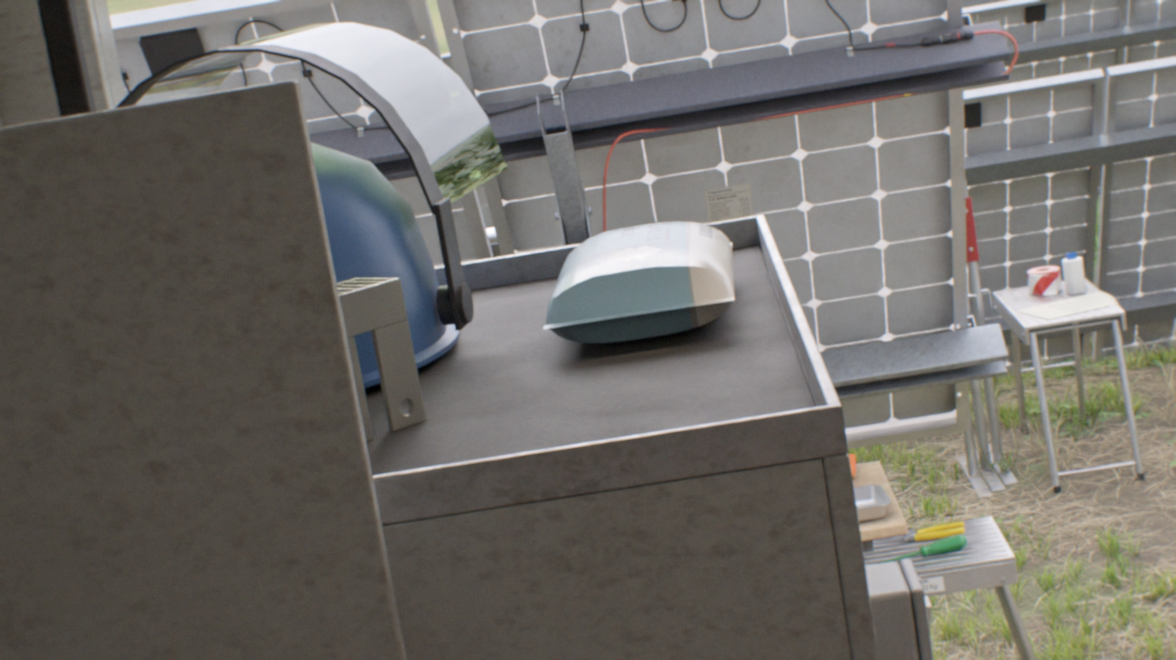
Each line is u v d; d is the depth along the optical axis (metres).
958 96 4.490
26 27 1.643
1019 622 4.604
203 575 0.932
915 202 4.772
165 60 4.266
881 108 4.552
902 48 4.330
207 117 0.896
